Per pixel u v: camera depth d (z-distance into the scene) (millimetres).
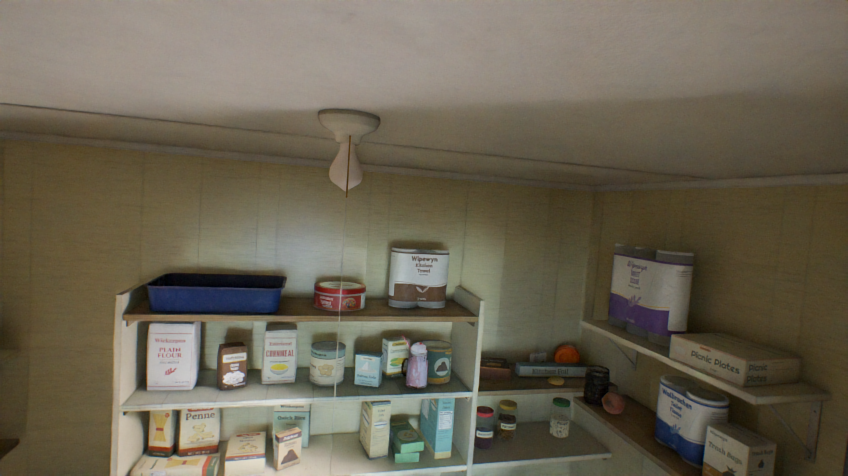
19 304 1587
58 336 1624
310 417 1811
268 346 1636
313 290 1840
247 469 1572
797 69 449
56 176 1585
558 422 1987
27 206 1571
